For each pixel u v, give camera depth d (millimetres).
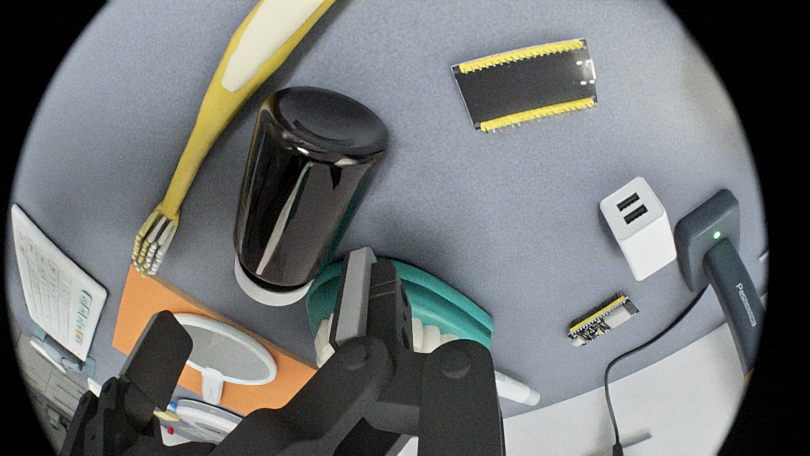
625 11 78
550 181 145
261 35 89
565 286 198
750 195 120
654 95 102
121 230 184
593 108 115
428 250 183
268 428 51
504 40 101
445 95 121
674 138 114
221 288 221
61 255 202
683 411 230
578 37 94
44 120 113
